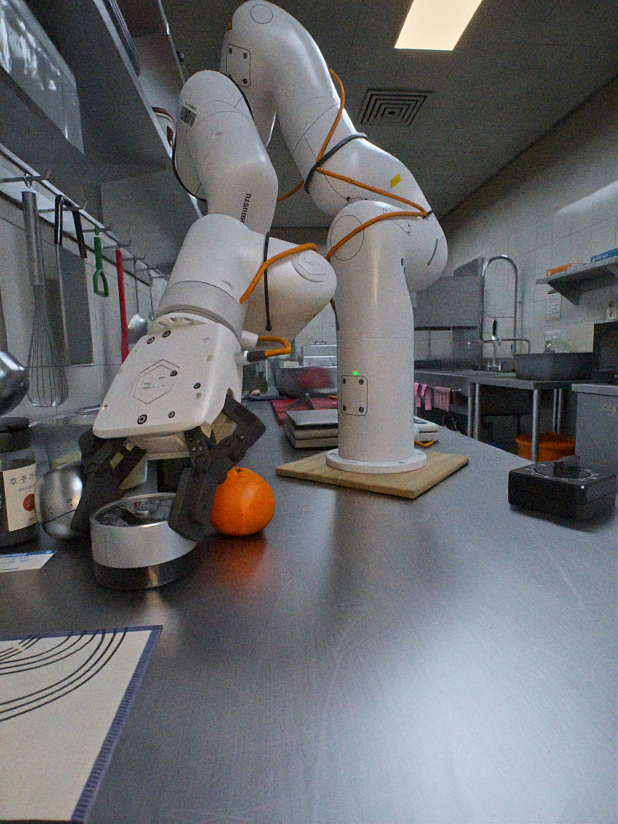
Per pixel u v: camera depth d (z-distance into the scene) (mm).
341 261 507
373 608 252
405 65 2444
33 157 1005
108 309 982
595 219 2784
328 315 5555
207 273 379
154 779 152
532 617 240
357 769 154
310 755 160
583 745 161
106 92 771
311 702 184
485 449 666
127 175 1053
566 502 381
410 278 548
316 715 178
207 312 363
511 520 380
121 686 193
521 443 2630
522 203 3563
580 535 346
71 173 1042
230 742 166
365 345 506
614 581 275
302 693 190
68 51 667
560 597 259
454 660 208
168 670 206
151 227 1548
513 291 3736
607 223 2687
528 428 3585
